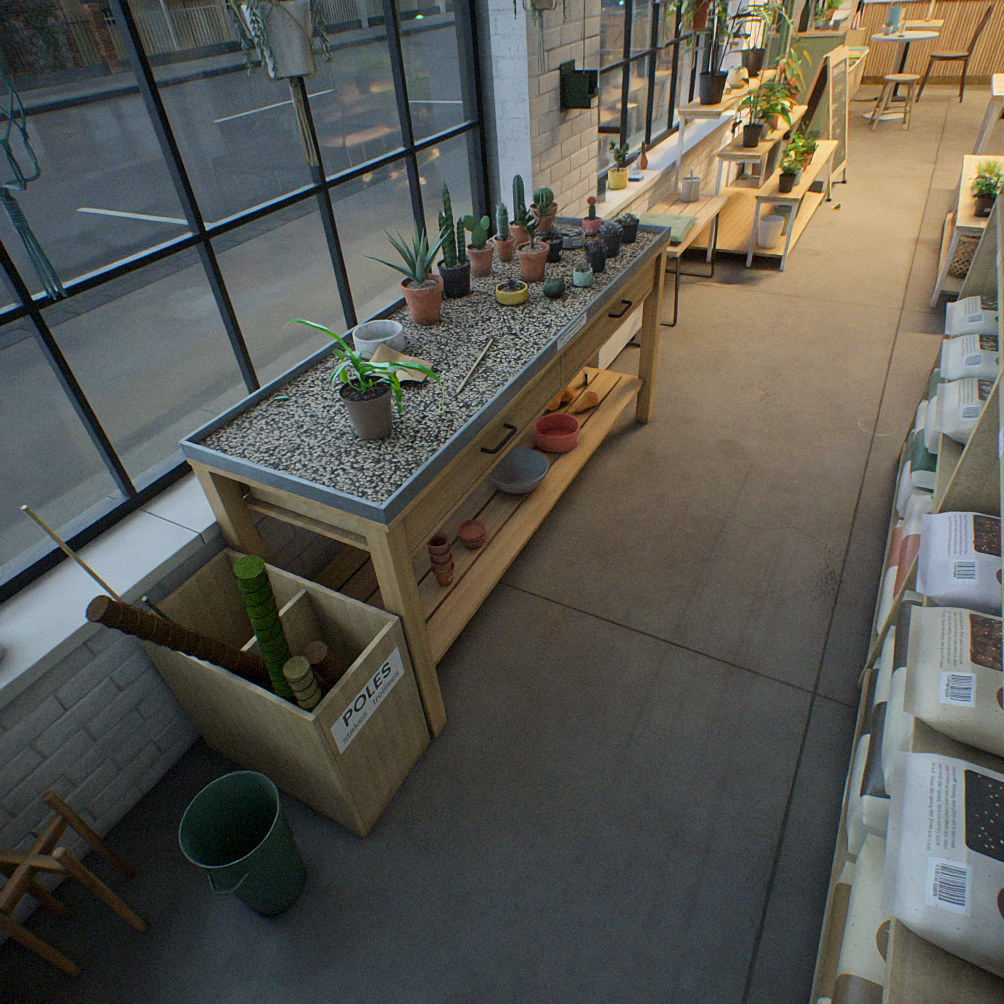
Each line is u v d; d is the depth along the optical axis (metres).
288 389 1.753
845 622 2.055
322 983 1.418
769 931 1.435
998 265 1.639
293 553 2.035
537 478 2.323
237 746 1.716
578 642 2.068
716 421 2.956
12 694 1.352
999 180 3.609
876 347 3.369
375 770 1.602
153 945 1.497
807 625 2.057
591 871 1.553
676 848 1.579
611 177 3.706
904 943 0.876
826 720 1.806
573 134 2.926
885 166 5.838
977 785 0.936
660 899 1.497
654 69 4.084
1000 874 0.845
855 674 1.910
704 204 3.911
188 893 1.578
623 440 2.893
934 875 0.863
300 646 1.659
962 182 3.920
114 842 1.684
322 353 1.871
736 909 1.471
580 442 2.518
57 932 1.532
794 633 2.037
